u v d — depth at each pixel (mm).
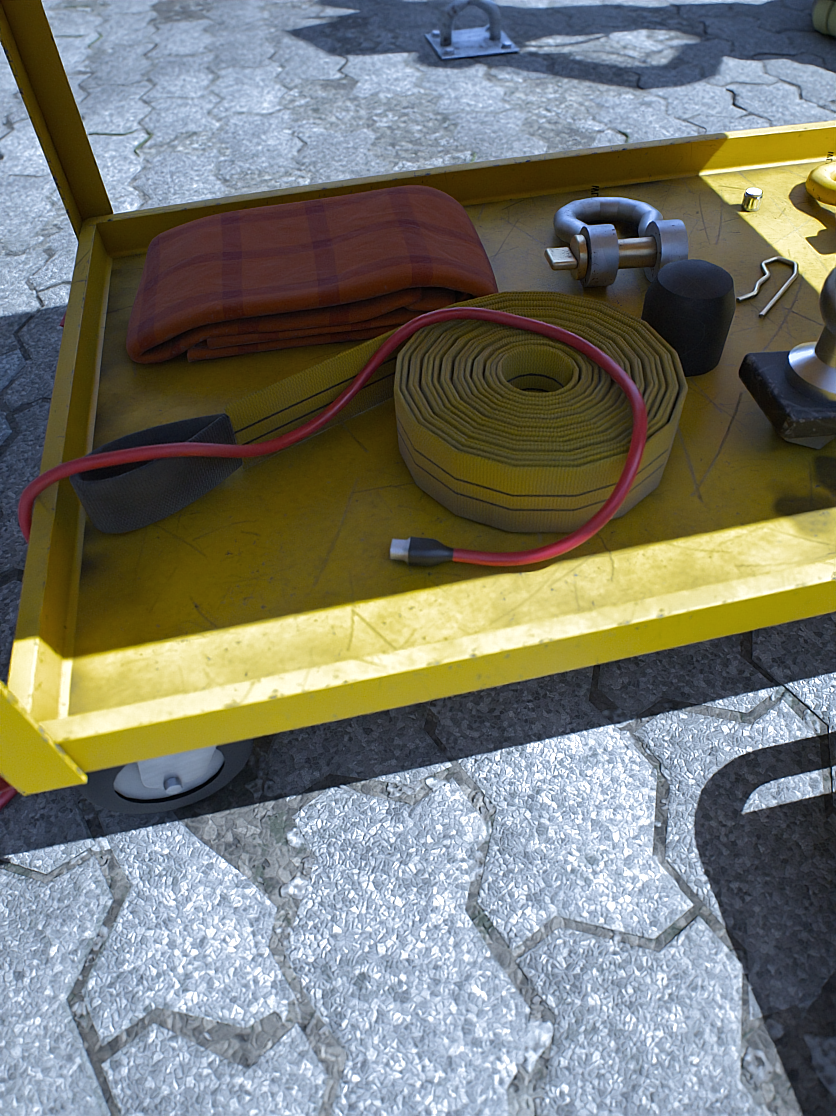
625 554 419
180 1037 395
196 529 443
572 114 1134
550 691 517
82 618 405
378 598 406
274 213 604
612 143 1064
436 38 1365
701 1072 375
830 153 719
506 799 470
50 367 773
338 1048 390
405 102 1187
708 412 491
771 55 1277
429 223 576
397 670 342
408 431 433
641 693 514
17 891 444
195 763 427
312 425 465
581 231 574
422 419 421
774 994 397
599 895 432
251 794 479
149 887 445
